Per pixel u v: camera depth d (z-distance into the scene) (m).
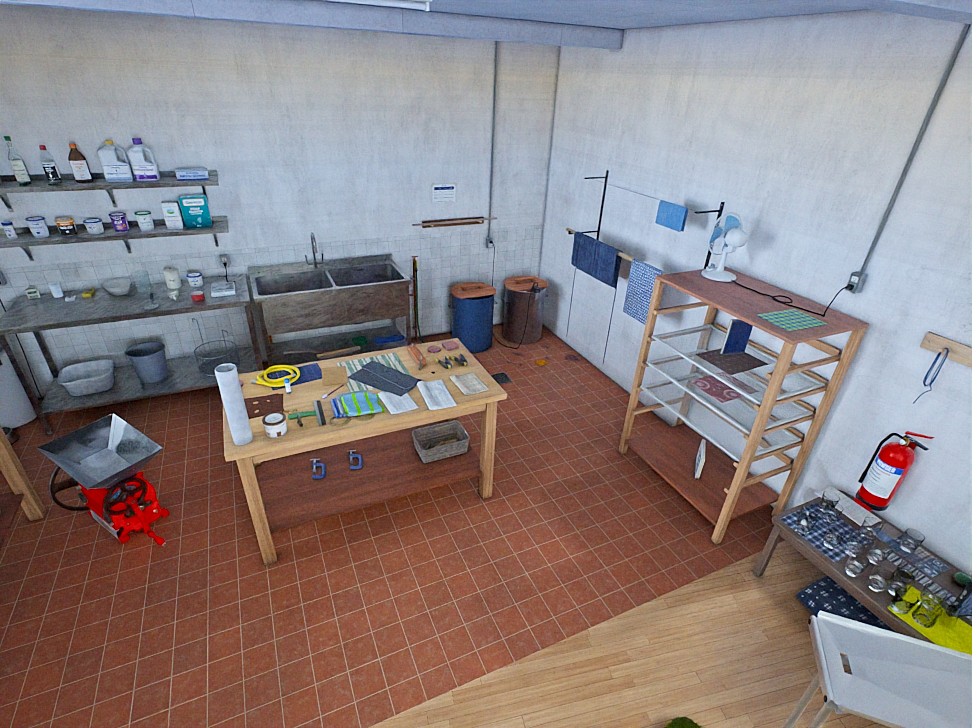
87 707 2.271
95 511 3.058
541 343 5.560
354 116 4.299
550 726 2.280
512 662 2.522
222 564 2.947
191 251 4.262
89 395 4.017
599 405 4.546
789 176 3.005
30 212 3.708
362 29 3.281
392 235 4.920
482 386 3.107
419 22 3.371
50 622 2.604
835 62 2.673
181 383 4.219
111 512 2.879
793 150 2.956
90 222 3.728
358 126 4.348
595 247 4.265
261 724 2.240
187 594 2.772
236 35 3.726
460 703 2.348
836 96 2.698
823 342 3.000
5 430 3.830
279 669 2.447
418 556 3.051
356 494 3.171
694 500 3.358
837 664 1.646
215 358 4.592
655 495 3.583
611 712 2.341
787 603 2.874
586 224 4.874
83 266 3.995
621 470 3.798
